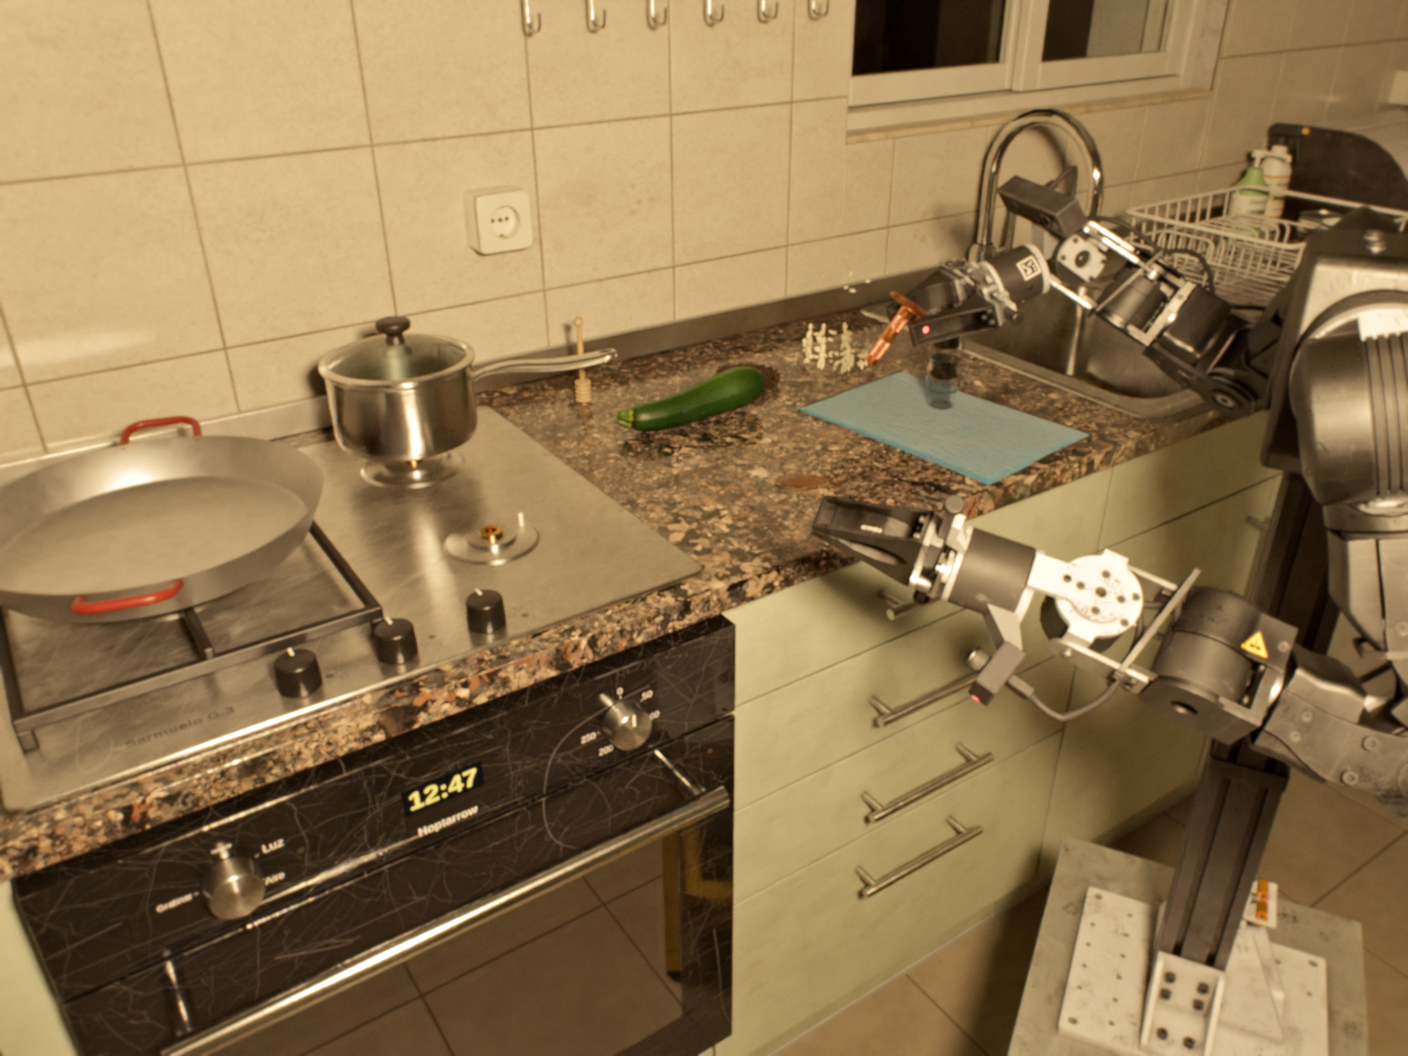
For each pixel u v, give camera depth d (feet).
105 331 3.898
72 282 3.781
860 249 5.731
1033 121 5.366
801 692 3.933
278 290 4.174
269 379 4.287
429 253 4.447
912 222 5.869
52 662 2.988
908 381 4.829
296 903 2.888
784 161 5.243
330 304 4.305
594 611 3.217
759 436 4.342
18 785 2.558
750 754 3.910
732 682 3.496
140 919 2.638
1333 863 6.314
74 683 2.904
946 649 4.338
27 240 3.660
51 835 2.471
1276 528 2.819
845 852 4.507
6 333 3.736
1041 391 4.748
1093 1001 3.659
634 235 4.944
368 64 4.037
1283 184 7.045
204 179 3.884
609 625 3.170
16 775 2.589
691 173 4.983
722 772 3.645
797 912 4.483
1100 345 6.141
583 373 4.622
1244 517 5.315
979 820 5.029
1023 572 2.438
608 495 3.896
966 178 5.956
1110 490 4.552
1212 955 3.516
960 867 5.104
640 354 5.149
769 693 3.843
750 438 4.325
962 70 6.009
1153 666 2.413
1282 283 6.208
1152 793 5.987
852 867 4.582
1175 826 6.579
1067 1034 3.579
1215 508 5.116
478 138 4.374
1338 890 6.138
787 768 4.064
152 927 2.665
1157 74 6.749
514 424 4.458
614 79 4.597
